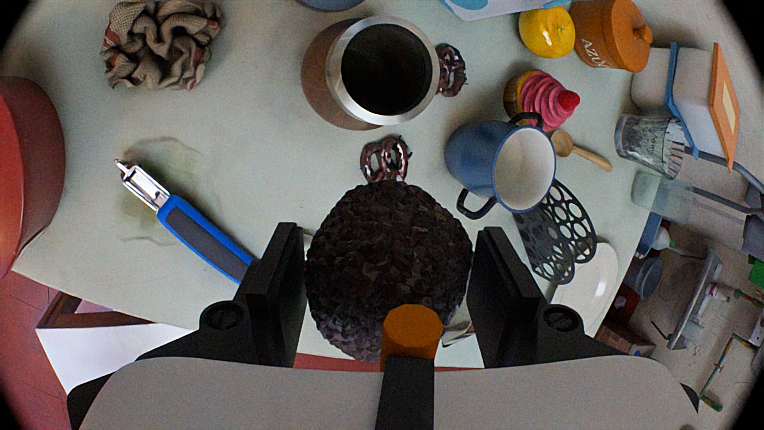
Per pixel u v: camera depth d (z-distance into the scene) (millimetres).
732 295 1326
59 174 217
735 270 1345
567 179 430
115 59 205
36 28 173
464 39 325
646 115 456
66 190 235
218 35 250
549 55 322
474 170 302
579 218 356
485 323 106
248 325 77
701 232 1559
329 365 1327
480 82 345
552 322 80
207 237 276
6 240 152
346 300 99
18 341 818
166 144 262
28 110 162
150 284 289
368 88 297
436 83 224
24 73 182
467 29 323
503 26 335
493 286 101
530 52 355
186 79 244
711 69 295
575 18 349
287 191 312
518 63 354
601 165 419
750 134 435
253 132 287
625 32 306
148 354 69
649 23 400
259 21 258
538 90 318
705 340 1419
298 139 302
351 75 289
